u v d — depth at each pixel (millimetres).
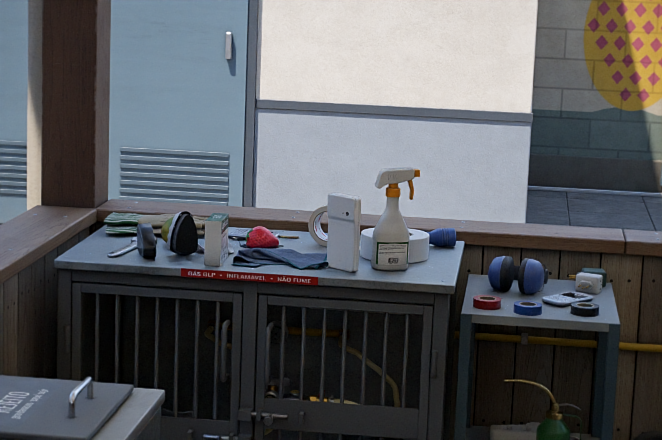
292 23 8618
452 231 3843
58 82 4032
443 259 3710
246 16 8602
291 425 3569
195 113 8726
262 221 4020
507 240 3953
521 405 4039
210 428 3593
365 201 8729
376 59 8596
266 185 8782
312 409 3556
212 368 4060
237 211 4107
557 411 3758
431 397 3514
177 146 8770
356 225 3511
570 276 3874
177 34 8665
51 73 4031
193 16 8637
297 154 8731
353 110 8643
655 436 3877
